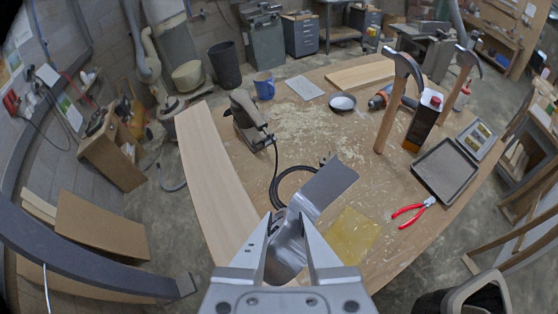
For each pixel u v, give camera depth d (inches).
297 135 26.81
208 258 49.44
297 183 22.92
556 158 29.54
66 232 20.95
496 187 60.17
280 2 88.27
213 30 81.44
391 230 19.77
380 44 121.45
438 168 23.72
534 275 39.09
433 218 20.25
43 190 17.47
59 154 26.38
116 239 37.68
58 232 18.31
